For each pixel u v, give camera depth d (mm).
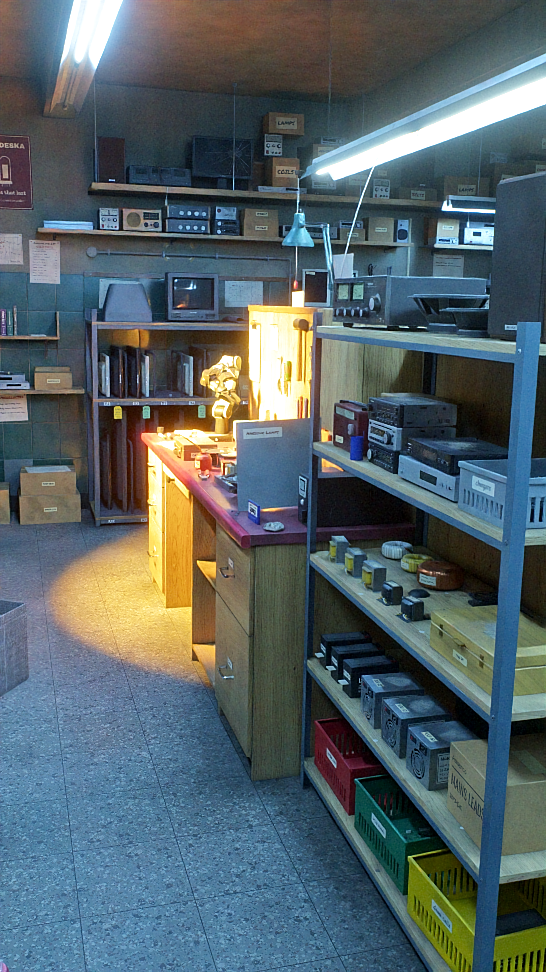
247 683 2996
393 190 7002
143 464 6553
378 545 3014
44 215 6505
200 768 3132
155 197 6664
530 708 1785
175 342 6932
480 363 2585
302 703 2980
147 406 6352
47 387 6499
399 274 7317
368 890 2498
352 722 2538
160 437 4885
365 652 2751
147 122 6574
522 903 2293
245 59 5715
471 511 1868
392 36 5162
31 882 2502
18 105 6322
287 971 2189
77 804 2893
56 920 2351
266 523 3027
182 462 4141
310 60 5707
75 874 2541
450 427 2319
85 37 4153
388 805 2637
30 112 6351
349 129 6924
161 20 4955
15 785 2998
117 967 2190
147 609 4733
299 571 2954
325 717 3083
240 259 6946
